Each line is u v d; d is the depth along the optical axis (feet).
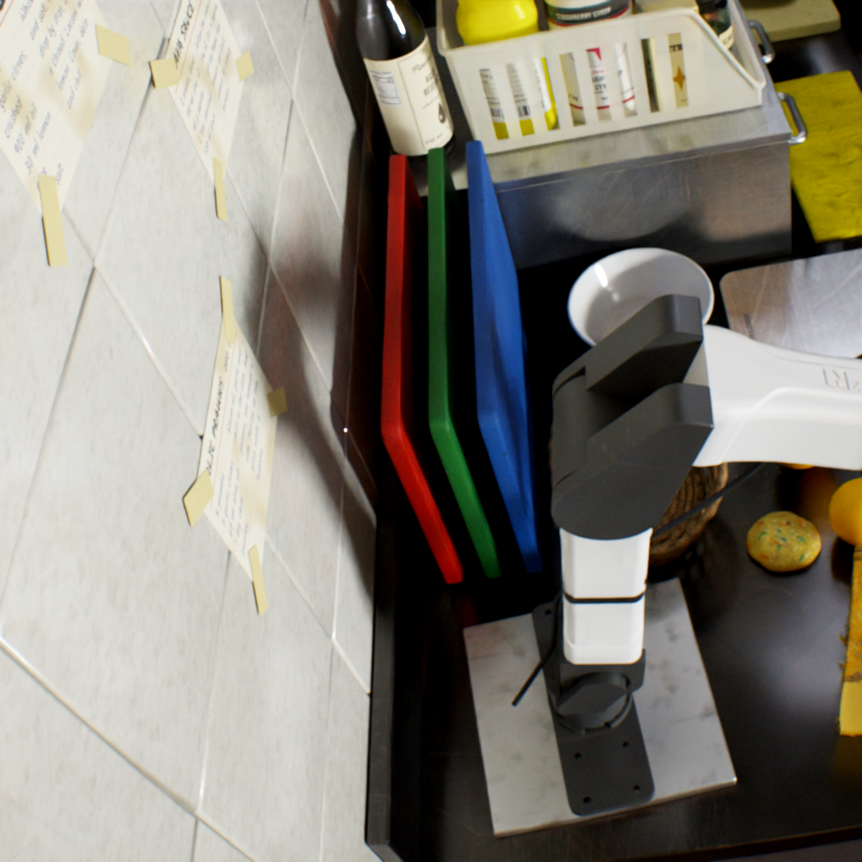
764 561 3.140
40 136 1.666
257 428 2.395
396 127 3.868
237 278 2.460
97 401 1.708
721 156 3.711
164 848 1.585
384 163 4.400
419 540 3.497
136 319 1.905
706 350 1.942
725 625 3.052
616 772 2.752
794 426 1.898
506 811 2.783
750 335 3.722
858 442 1.917
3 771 1.242
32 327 1.552
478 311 3.085
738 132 3.690
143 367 1.899
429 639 3.284
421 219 3.788
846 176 4.196
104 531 1.643
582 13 3.585
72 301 1.686
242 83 2.732
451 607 3.347
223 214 2.425
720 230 3.937
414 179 3.956
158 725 1.669
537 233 3.979
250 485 2.286
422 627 3.321
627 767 2.754
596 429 2.040
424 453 3.136
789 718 2.789
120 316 1.847
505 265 3.718
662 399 1.867
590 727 2.861
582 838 2.709
